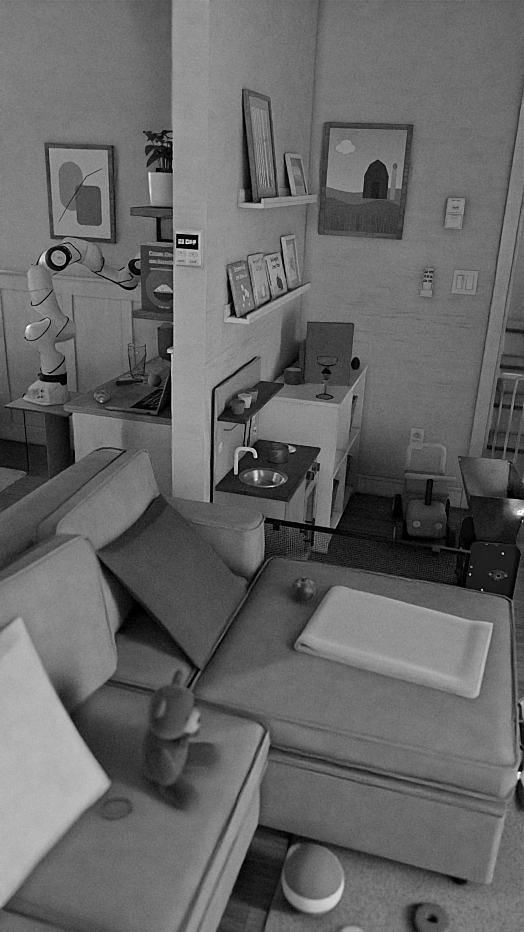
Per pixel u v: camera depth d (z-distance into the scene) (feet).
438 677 6.353
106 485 6.853
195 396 8.828
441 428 12.990
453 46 10.978
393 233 12.047
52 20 12.465
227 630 7.129
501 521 9.701
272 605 7.429
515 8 10.606
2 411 15.420
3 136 13.404
